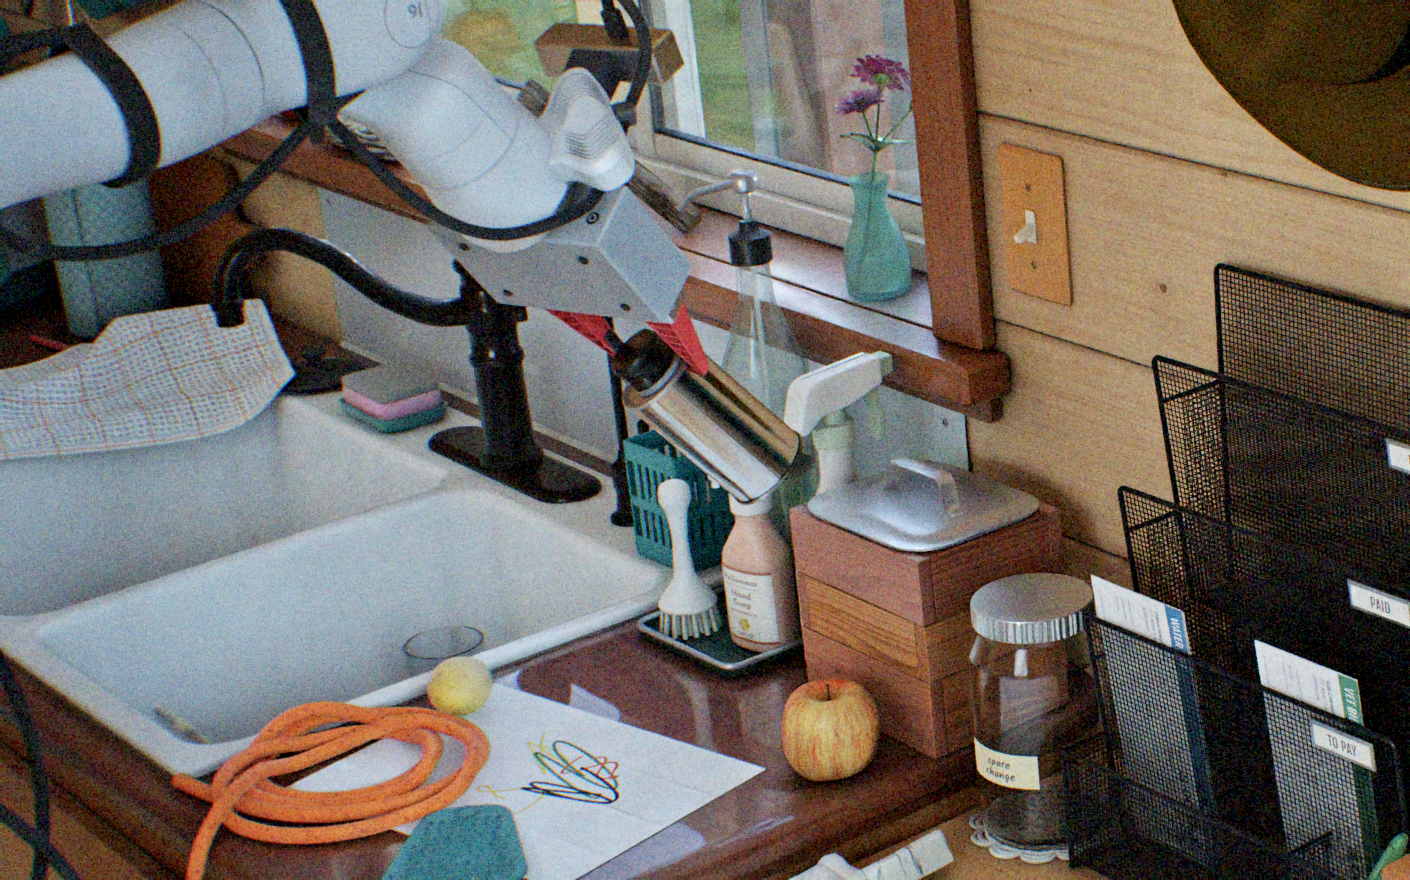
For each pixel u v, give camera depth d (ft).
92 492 9.657
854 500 7.213
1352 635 6.159
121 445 9.634
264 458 9.987
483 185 5.304
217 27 4.731
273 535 10.063
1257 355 6.602
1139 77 6.709
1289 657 6.098
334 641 8.713
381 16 4.921
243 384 9.943
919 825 7.126
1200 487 6.985
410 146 5.204
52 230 10.575
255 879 6.735
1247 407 6.766
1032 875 6.783
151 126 4.616
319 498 9.779
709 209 8.828
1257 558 6.578
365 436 9.431
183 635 8.393
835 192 8.372
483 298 8.772
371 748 7.321
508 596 8.899
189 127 4.681
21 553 9.537
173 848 7.591
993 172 7.236
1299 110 6.280
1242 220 6.584
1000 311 7.385
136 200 10.595
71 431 9.599
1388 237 6.244
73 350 10.432
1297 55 5.828
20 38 4.542
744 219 7.609
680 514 7.719
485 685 7.434
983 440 7.612
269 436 9.953
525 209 5.375
